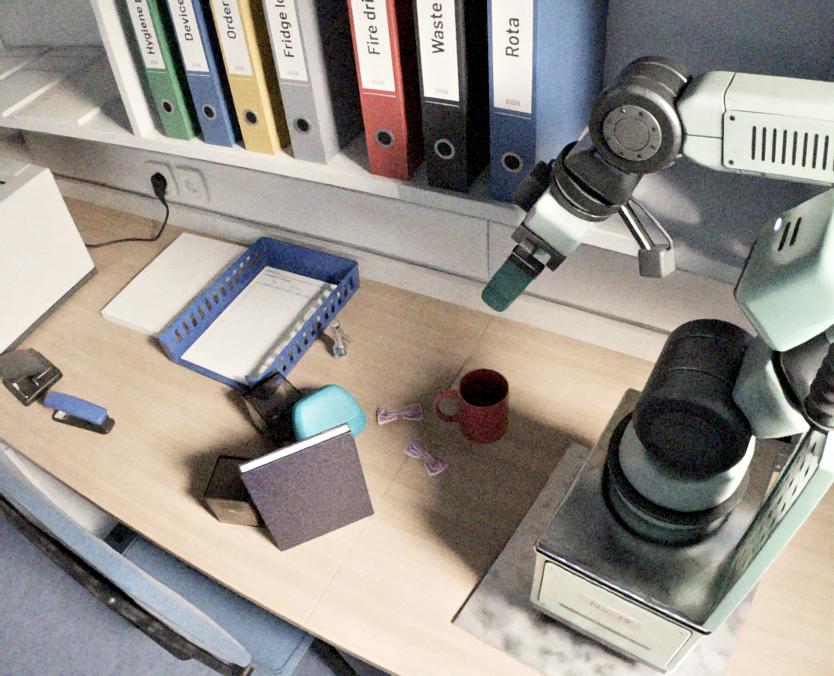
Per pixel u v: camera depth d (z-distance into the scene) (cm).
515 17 56.5
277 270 140.6
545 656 80.5
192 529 98.3
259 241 140.1
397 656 82.9
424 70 65.0
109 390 120.3
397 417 111.2
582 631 76.9
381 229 121.5
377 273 134.9
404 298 132.6
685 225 67.7
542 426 108.2
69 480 105.7
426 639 84.4
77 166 156.3
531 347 120.8
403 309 130.3
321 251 138.3
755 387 51.7
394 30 64.3
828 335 45.8
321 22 71.0
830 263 29.4
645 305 104.8
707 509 64.7
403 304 131.4
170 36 80.0
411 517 98.0
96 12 78.2
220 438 110.7
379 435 109.2
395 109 70.3
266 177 126.1
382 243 123.9
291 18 67.4
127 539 179.5
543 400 112.0
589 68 77.3
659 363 61.4
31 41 137.4
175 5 72.9
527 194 55.9
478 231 110.9
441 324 126.7
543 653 80.8
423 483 102.1
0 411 118.1
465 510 98.2
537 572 71.7
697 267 64.9
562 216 52.4
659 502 64.5
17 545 178.2
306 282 137.0
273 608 88.6
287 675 110.7
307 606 88.6
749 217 68.2
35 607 163.6
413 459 105.4
